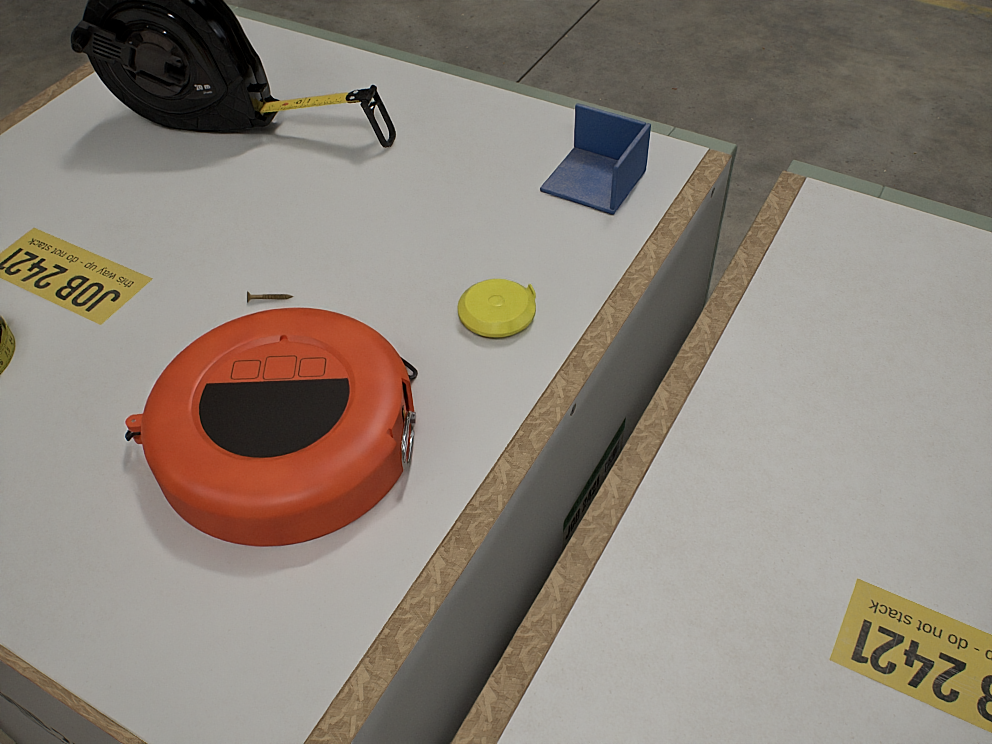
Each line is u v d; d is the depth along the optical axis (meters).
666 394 0.553
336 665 0.446
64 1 2.744
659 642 0.450
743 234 1.962
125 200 0.689
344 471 0.477
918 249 0.634
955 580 0.467
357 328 0.543
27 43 2.582
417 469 0.521
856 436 0.529
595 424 0.624
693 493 0.507
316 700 0.435
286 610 0.466
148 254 0.648
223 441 0.492
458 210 0.671
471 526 0.496
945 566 0.473
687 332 0.809
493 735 0.422
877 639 0.447
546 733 0.422
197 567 0.483
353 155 0.719
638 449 0.527
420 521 0.499
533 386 0.560
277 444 0.490
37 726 0.655
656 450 0.527
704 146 0.722
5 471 0.526
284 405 0.508
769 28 2.530
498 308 0.586
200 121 0.734
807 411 0.542
